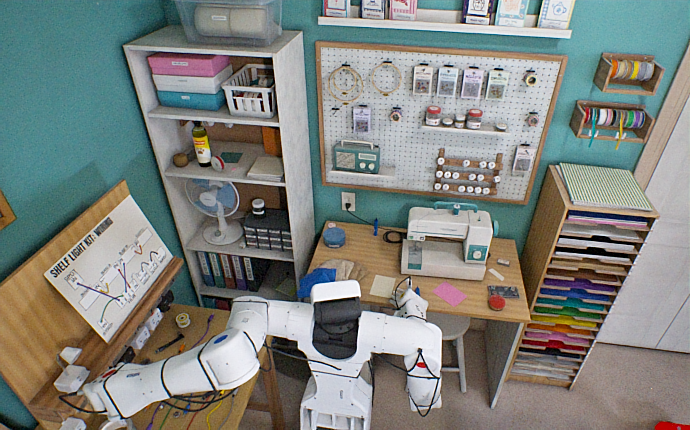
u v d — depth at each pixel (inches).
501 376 82.93
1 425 45.09
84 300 48.42
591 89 70.03
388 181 84.71
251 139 83.99
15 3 46.69
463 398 91.11
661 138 72.43
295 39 67.73
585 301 77.57
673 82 66.97
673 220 81.66
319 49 71.64
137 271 56.14
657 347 101.17
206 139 74.09
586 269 76.49
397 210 89.56
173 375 34.20
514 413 88.49
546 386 93.62
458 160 79.20
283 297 91.40
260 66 73.77
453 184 82.94
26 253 51.09
